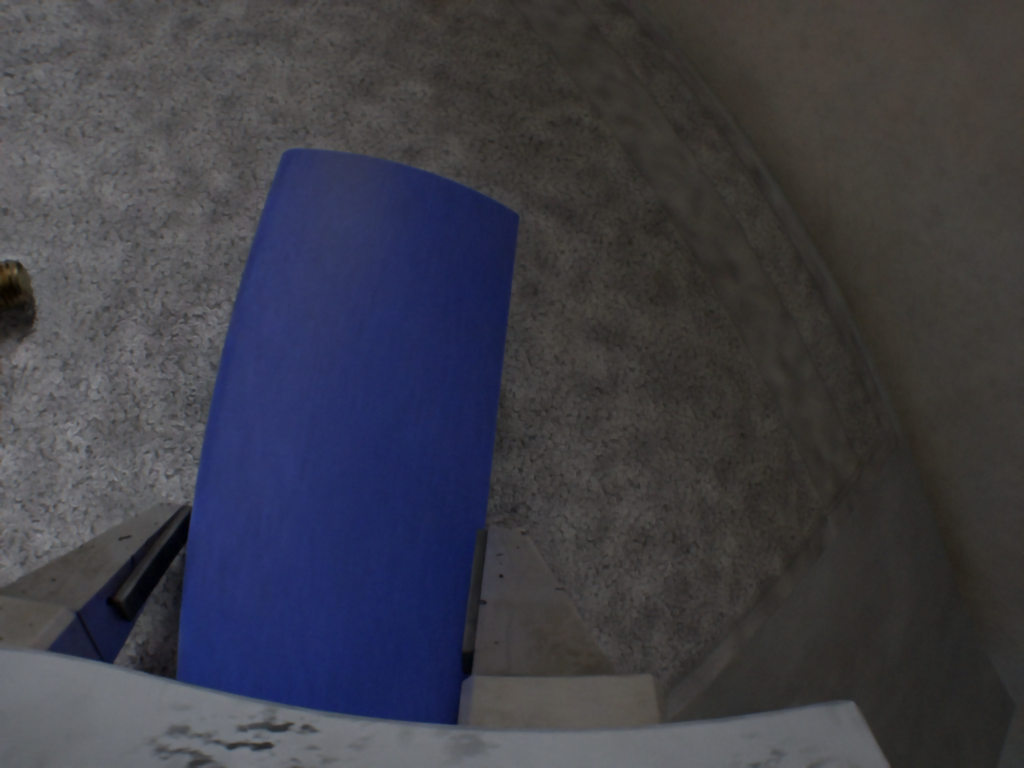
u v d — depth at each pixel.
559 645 0.073
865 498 0.197
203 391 0.120
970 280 0.187
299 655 0.084
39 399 0.104
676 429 0.163
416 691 0.092
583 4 0.196
